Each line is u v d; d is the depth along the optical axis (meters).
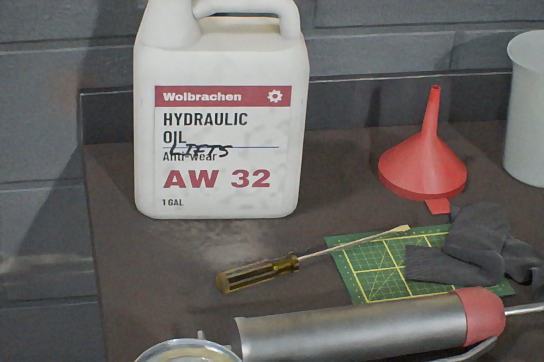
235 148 1.218
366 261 1.225
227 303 1.160
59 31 1.310
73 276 1.529
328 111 1.433
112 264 1.202
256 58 1.165
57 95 1.360
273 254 1.232
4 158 1.397
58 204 1.454
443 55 1.437
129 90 1.360
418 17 1.396
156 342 1.106
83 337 1.598
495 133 1.467
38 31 1.305
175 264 1.208
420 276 1.205
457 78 1.443
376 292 1.182
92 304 1.565
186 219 1.276
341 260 1.224
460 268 1.218
